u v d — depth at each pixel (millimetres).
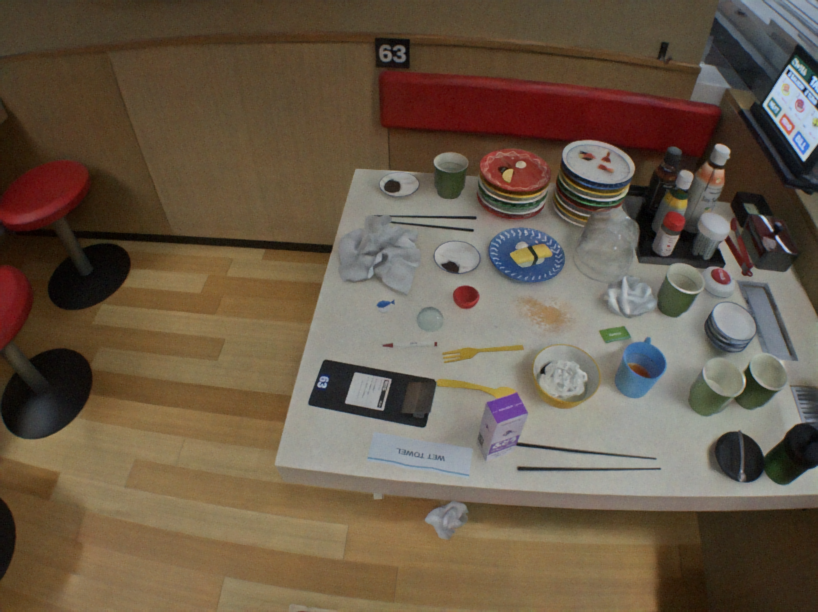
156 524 1352
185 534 1339
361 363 879
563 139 1495
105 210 1973
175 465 1473
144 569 1266
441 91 1425
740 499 720
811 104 855
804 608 823
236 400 1622
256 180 1798
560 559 1302
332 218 1898
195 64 1475
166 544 1317
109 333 1789
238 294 1911
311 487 1441
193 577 1262
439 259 1021
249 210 1907
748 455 743
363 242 1022
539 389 793
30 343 1754
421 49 1390
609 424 800
